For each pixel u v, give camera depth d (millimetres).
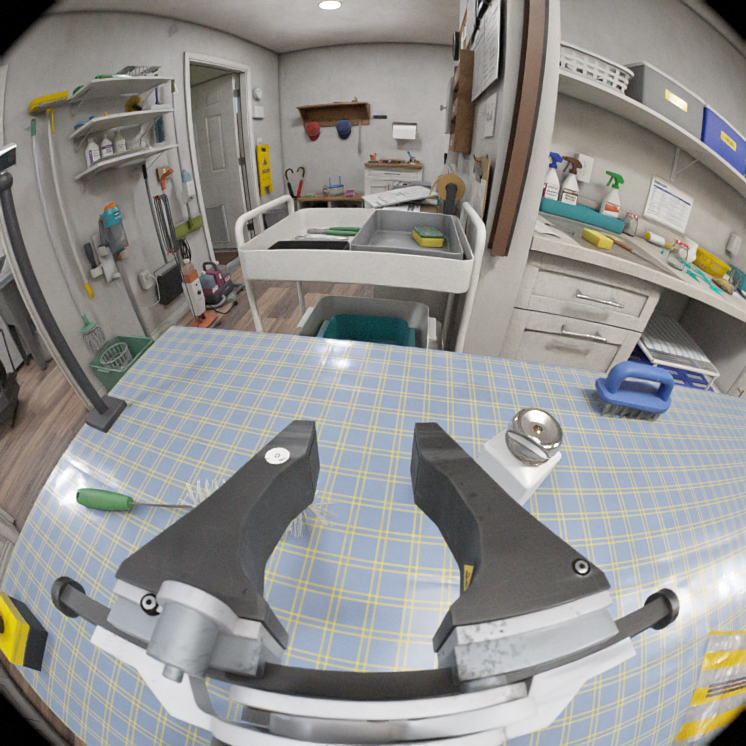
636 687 108
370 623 202
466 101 733
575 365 906
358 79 2382
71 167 776
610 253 629
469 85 690
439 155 2918
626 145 769
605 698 113
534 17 252
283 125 2811
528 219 609
